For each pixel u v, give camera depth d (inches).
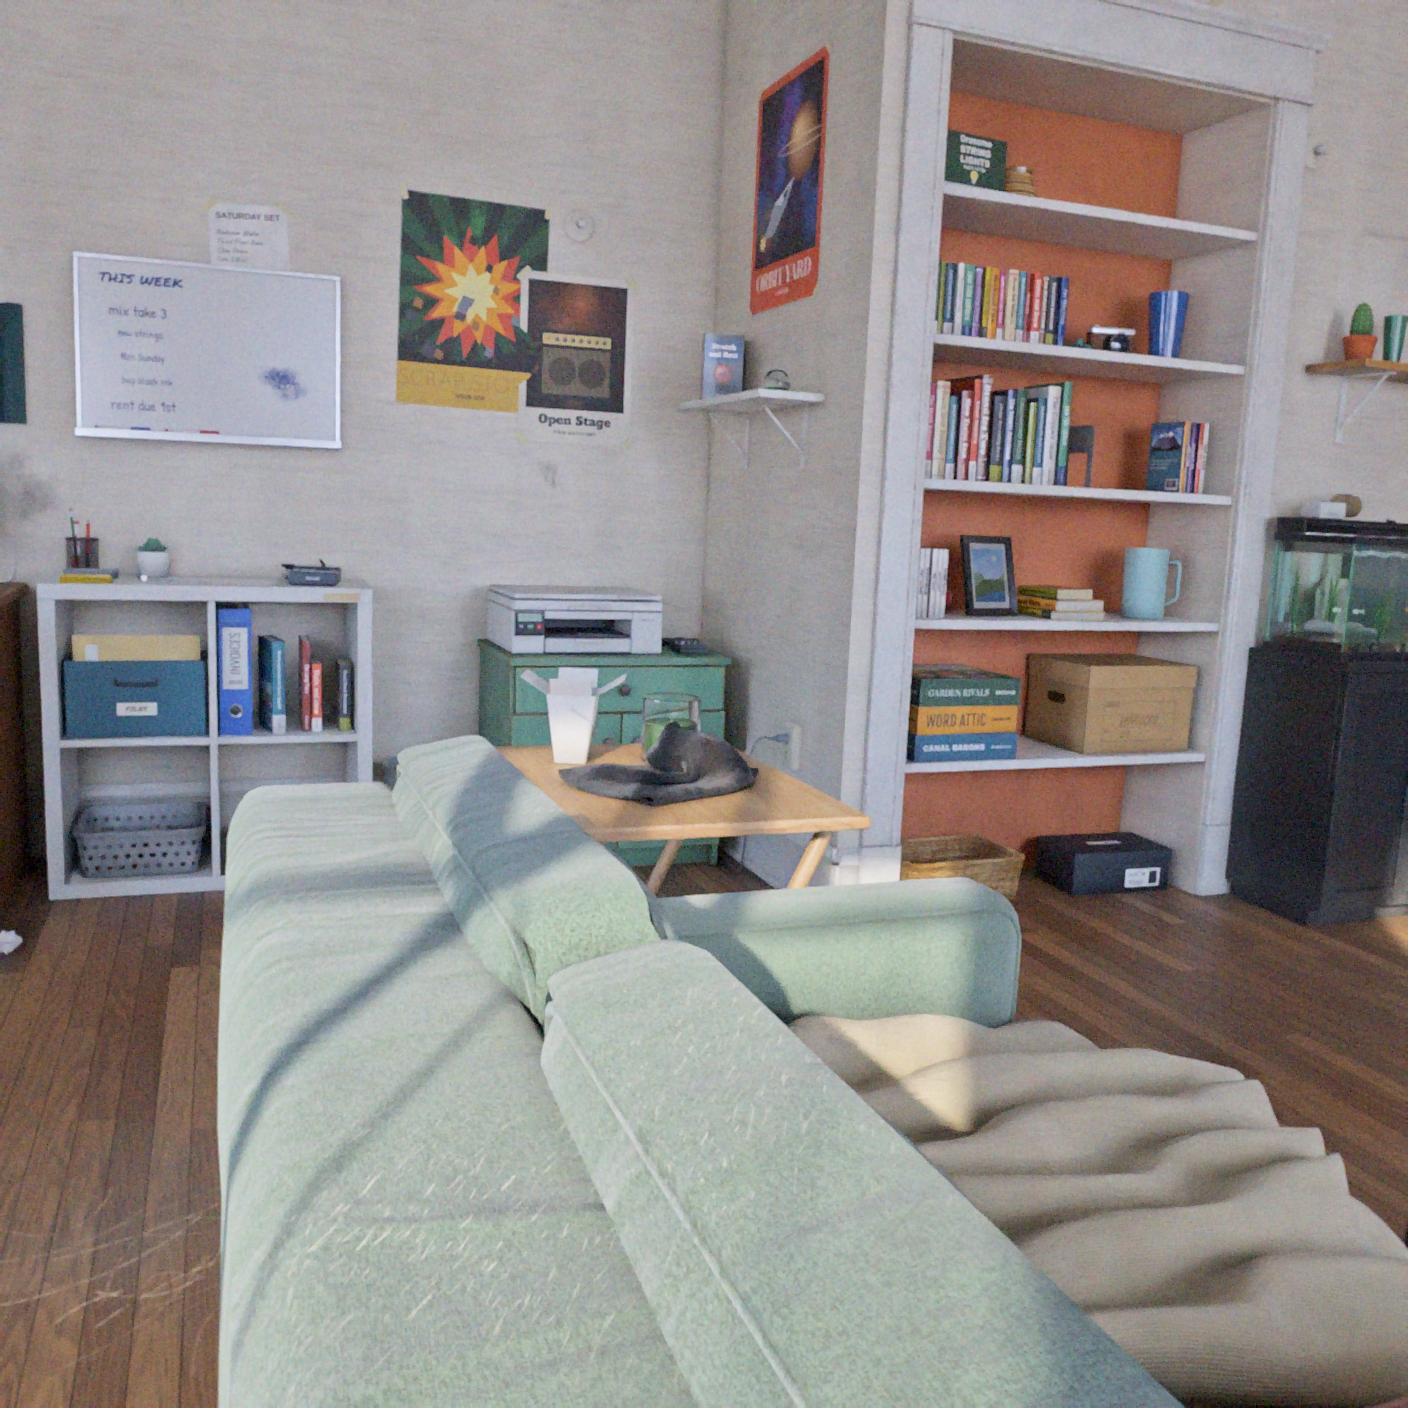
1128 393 141.81
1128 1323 31.79
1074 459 140.68
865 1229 14.36
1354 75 130.06
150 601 134.94
